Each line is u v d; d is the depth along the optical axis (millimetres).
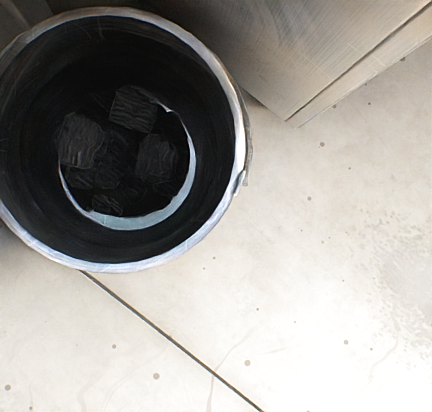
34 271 818
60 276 821
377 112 853
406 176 855
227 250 836
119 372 824
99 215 813
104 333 824
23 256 818
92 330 823
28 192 669
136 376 826
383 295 849
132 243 707
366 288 849
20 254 817
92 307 823
